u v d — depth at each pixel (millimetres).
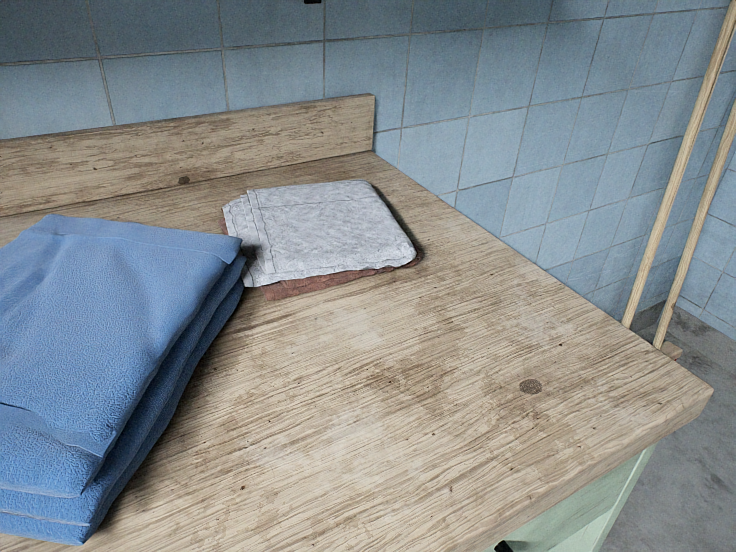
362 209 673
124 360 391
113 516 371
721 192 1682
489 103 1021
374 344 523
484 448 431
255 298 571
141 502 380
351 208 674
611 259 1577
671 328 1942
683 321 1896
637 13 1100
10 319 423
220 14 703
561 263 1448
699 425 1613
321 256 579
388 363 503
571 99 1132
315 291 586
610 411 469
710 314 1811
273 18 739
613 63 1141
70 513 331
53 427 347
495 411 462
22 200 677
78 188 703
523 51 998
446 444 432
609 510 627
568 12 1005
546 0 964
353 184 729
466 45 926
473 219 1170
